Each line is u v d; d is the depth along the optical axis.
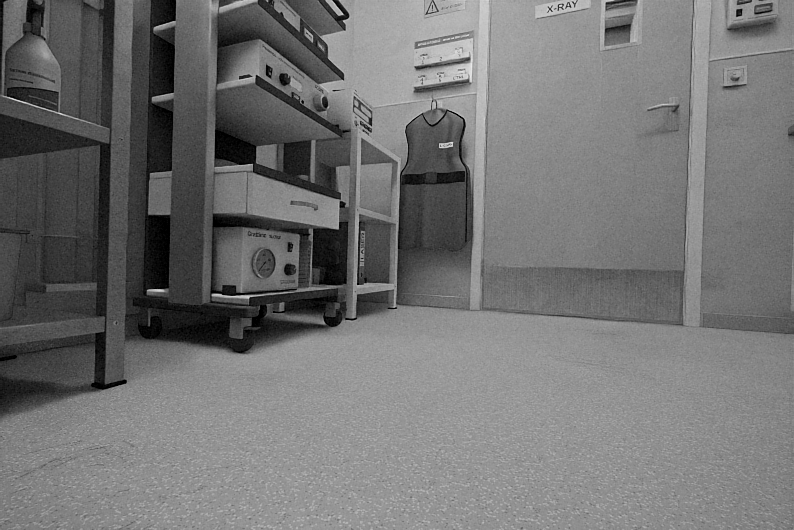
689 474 0.483
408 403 0.696
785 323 1.636
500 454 0.519
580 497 0.428
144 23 1.209
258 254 1.115
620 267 1.882
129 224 1.185
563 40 1.985
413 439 0.555
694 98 1.760
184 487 0.424
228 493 0.415
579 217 1.952
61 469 0.452
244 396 0.706
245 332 1.015
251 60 1.100
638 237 1.854
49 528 0.355
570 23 1.973
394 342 1.220
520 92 2.064
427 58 2.231
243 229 1.077
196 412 0.628
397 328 1.478
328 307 1.460
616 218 1.890
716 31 1.740
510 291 2.078
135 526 0.361
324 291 1.371
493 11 2.121
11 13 0.883
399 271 2.319
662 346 1.286
